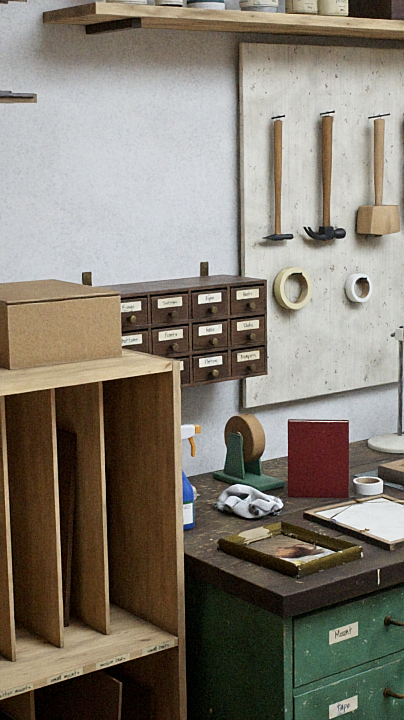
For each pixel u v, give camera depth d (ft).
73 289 8.142
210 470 10.354
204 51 9.771
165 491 8.093
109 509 8.691
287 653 7.662
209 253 10.056
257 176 10.099
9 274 9.006
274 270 10.334
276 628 7.674
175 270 9.878
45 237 9.143
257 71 9.962
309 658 7.772
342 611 7.892
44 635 8.184
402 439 10.883
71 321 7.832
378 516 8.835
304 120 10.318
